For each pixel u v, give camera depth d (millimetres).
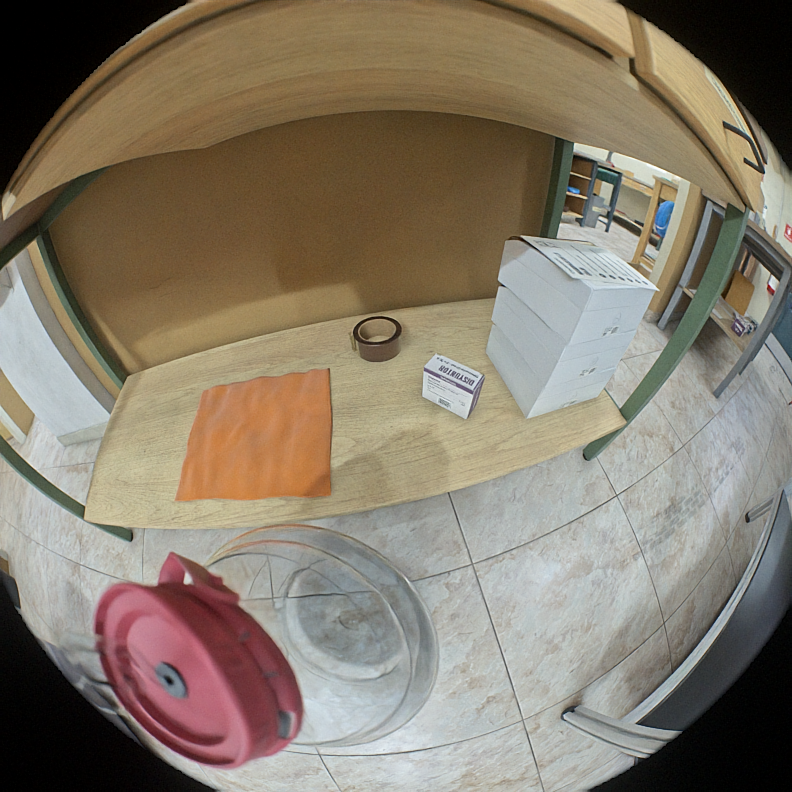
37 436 583
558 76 76
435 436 467
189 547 472
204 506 370
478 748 172
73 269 296
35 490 377
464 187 513
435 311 709
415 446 455
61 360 381
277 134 335
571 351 355
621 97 63
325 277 619
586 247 372
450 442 458
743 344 548
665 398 745
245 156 348
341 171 437
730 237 140
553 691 253
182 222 396
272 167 388
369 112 346
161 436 458
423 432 473
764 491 356
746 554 252
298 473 415
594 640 318
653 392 393
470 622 402
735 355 959
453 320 682
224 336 652
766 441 500
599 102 93
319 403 510
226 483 400
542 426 472
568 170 439
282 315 663
